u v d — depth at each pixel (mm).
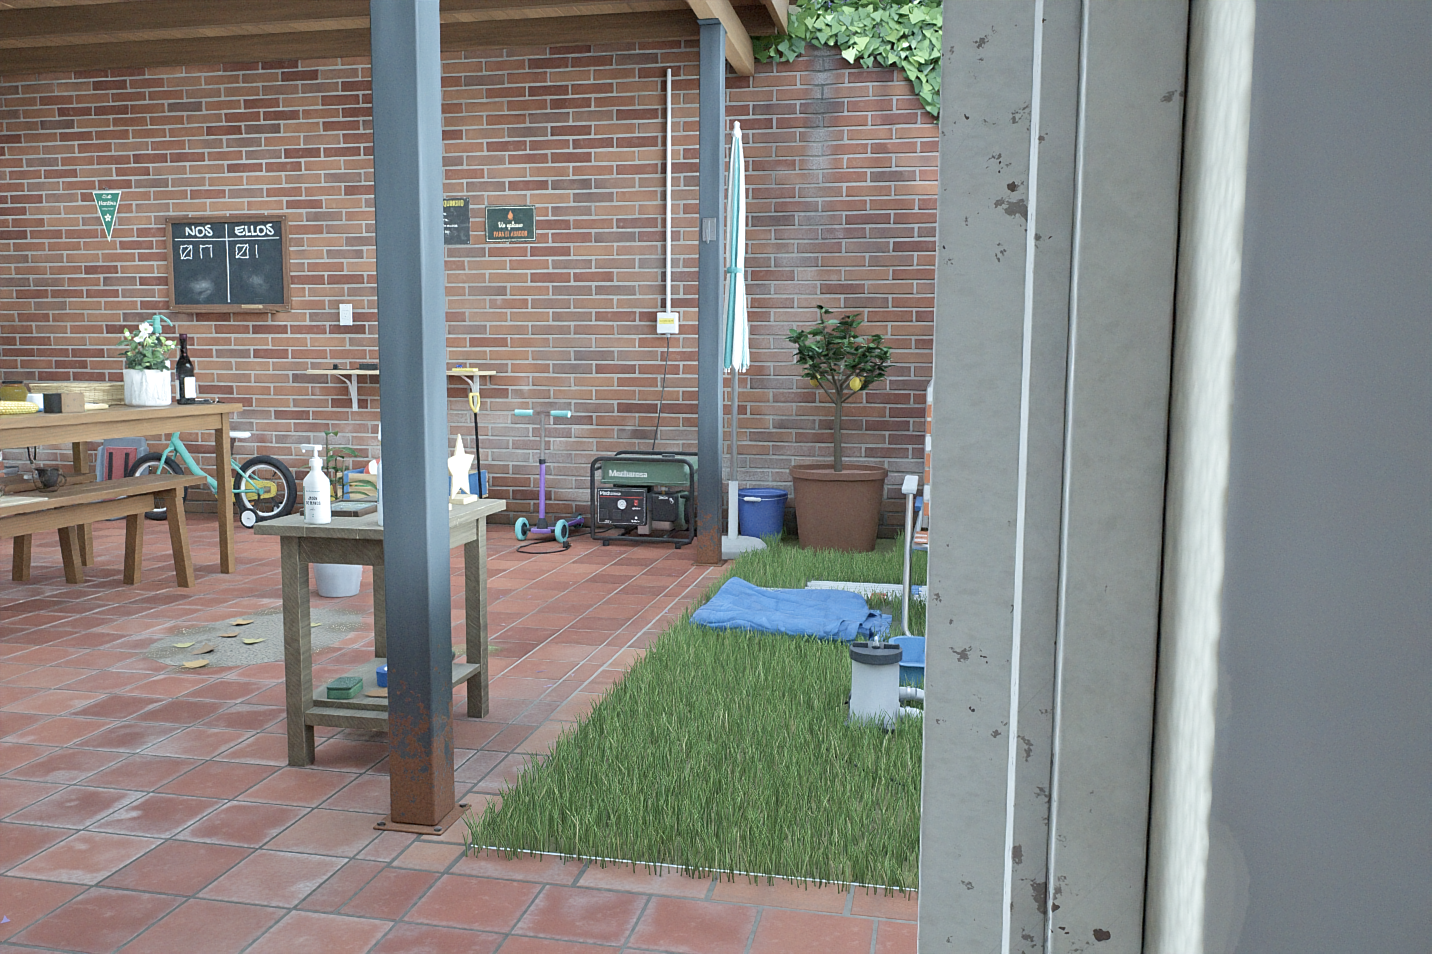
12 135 6702
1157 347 336
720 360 5042
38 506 3823
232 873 2045
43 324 6797
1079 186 338
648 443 6103
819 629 3649
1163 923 331
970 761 454
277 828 2241
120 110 6539
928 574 453
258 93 6351
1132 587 345
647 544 5683
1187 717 308
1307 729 277
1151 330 336
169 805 2352
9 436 3690
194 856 2113
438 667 2233
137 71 6491
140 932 1837
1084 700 351
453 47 5889
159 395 4500
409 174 2103
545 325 6151
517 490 6287
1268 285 269
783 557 5057
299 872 2050
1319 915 281
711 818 2210
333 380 6445
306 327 6444
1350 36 260
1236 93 274
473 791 2441
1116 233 335
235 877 2029
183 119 6464
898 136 5669
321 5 5359
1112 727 350
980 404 439
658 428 6089
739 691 3001
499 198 6128
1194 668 301
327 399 6465
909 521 3797
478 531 2874
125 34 6135
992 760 451
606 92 5947
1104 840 355
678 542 5544
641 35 5683
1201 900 290
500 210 6129
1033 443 361
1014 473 437
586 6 5597
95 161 6613
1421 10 256
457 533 2759
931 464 448
